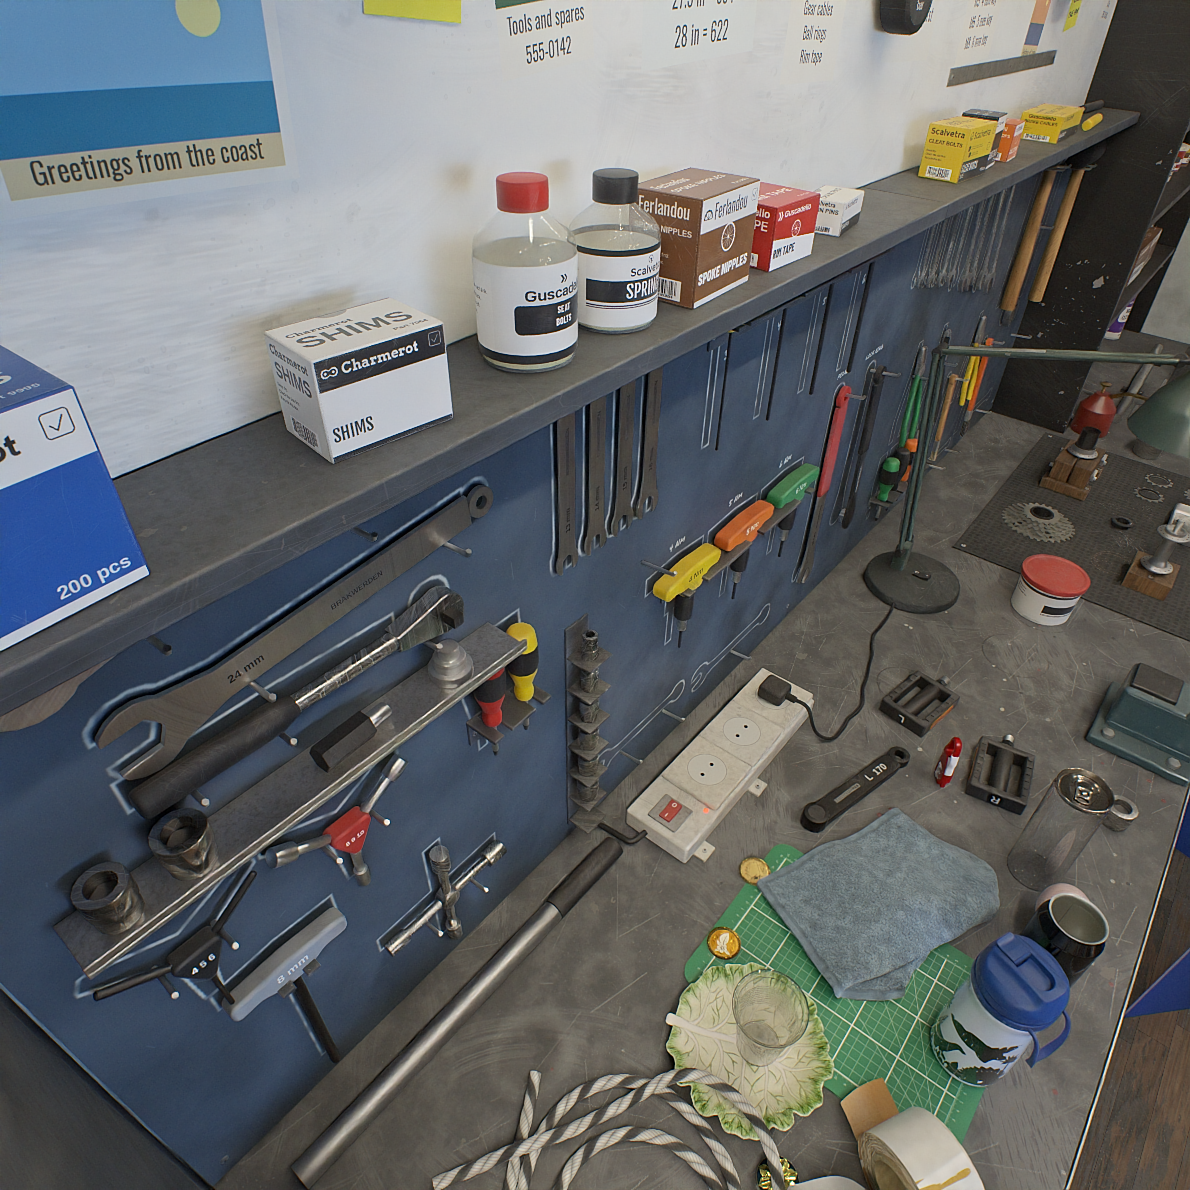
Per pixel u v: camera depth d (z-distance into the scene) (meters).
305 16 0.366
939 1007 0.825
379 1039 0.798
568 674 0.796
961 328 1.403
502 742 0.756
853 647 1.259
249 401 0.429
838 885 0.902
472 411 0.448
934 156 0.924
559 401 0.471
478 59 0.448
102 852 0.453
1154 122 1.453
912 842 0.944
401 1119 0.742
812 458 1.087
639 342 0.529
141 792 0.439
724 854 0.969
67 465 0.285
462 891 0.820
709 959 0.864
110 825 0.450
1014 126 1.003
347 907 0.670
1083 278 1.652
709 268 0.573
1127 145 1.496
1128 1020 1.620
